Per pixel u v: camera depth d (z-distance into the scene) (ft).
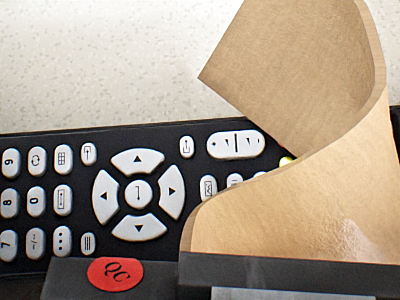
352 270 0.405
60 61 1.060
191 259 0.403
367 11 0.822
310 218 0.793
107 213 0.912
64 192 0.922
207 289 0.388
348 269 0.405
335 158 0.764
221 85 0.950
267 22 0.914
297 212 0.794
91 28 1.075
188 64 1.051
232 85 0.944
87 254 0.897
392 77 1.032
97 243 0.905
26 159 0.944
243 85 0.938
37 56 1.064
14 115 1.036
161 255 0.897
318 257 0.809
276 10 0.906
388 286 0.396
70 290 0.400
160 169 0.933
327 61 0.880
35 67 1.058
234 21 0.933
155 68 1.051
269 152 0.934
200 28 1.069
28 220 0.918
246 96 0.938
